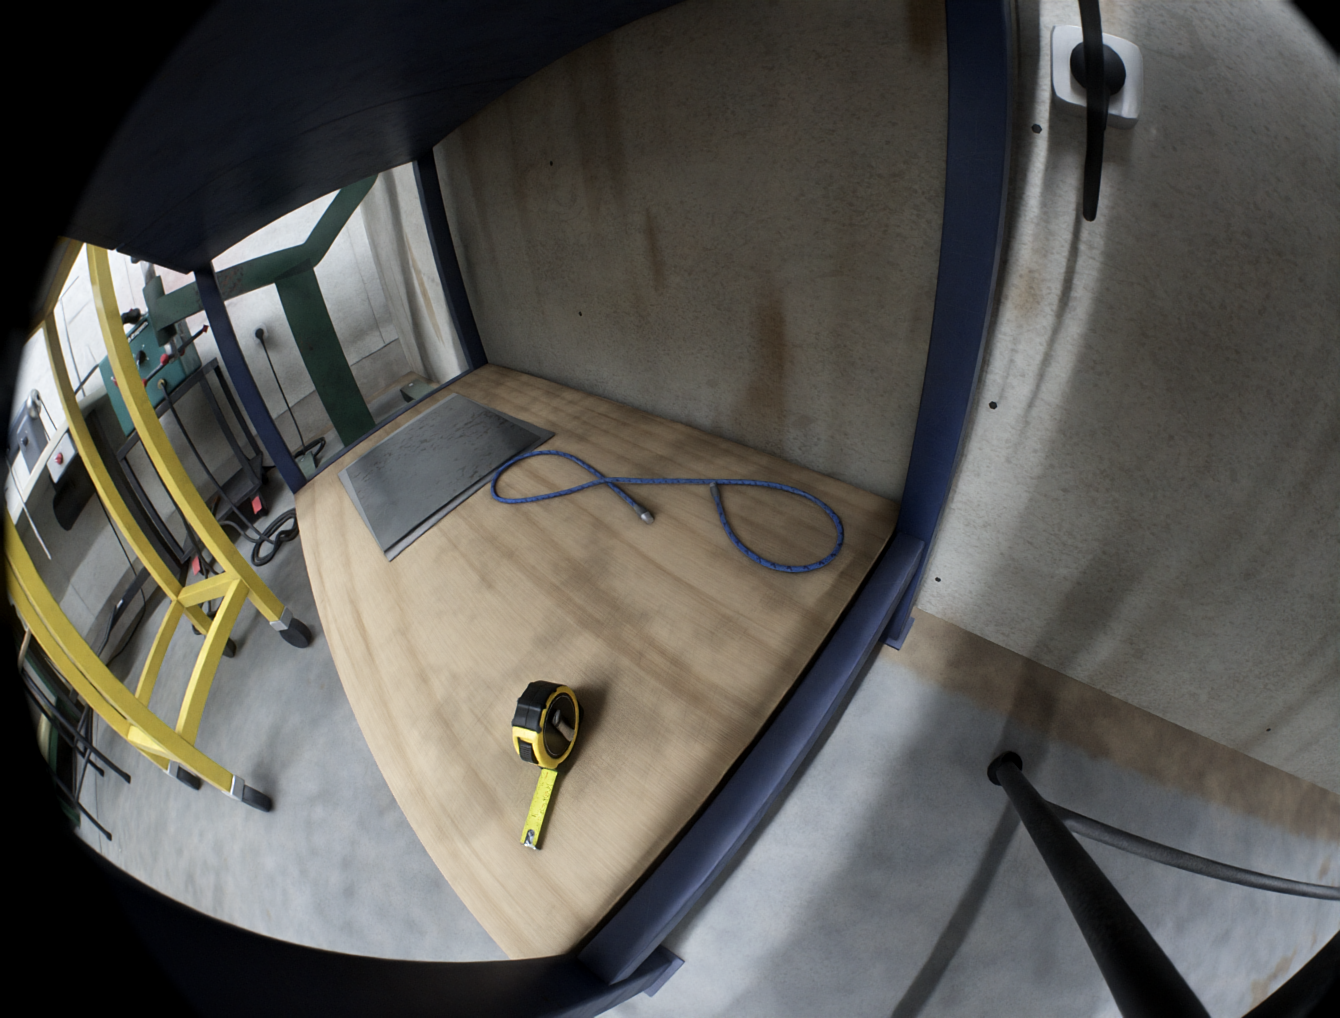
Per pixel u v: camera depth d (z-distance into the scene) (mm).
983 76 167
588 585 419
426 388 1226
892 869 361
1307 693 225
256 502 831
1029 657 521
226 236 252
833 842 391
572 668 353
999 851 353
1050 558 426
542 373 844
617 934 201
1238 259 158
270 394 1027
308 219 873
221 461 898
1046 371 326
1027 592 470
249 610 616
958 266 266
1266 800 255
